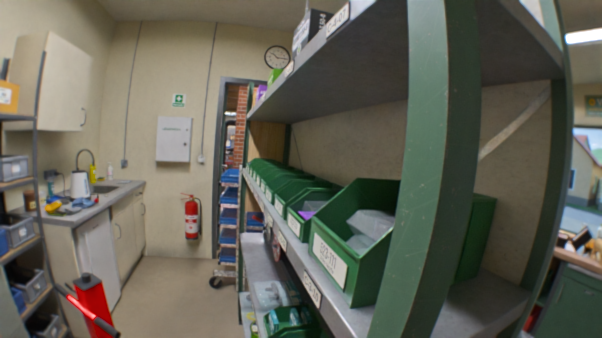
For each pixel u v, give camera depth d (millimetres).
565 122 199
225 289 2163
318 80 490
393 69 359
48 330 830
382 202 399
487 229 284
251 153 1573
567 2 771
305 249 394
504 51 199
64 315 1018
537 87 239
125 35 2101
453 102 115
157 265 2374
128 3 1720
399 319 138
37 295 818
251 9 2083
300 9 2046
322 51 328
